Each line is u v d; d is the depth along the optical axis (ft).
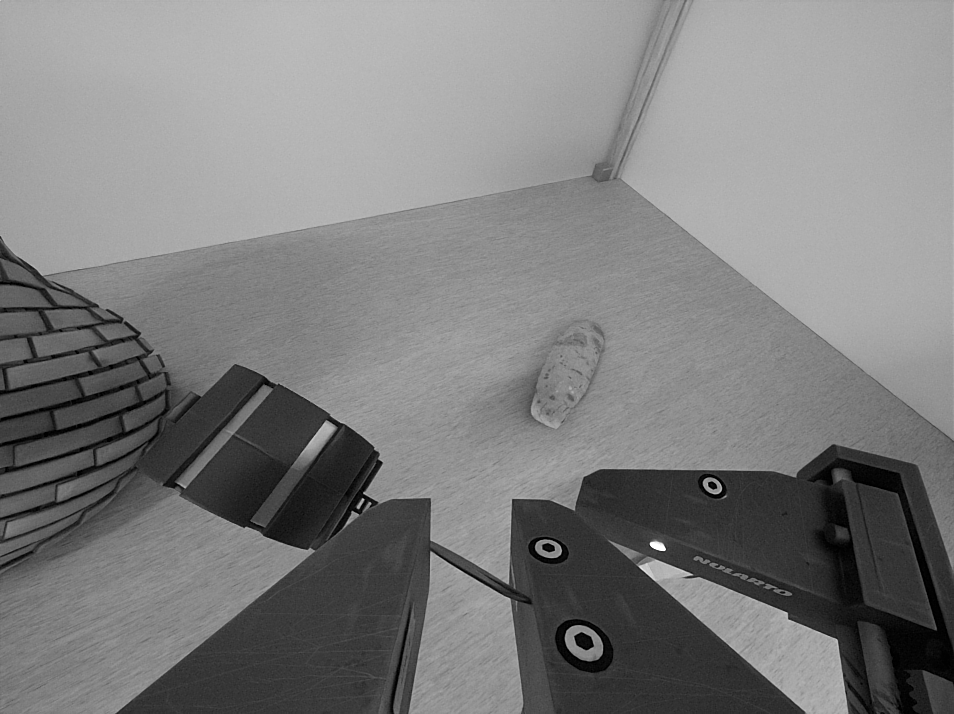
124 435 0.999
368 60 1.481
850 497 0.342
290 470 0.423
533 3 1.598
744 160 1.845
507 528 1.134
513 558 0.286
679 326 1.745
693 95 1.962
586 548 0.243
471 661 0.939
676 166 2.171
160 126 1.350
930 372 1.500
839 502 0.349
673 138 2.133
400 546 0.240
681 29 1.914
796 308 1.849
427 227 2.007
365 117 1.630
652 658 0.166
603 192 2.428
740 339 1.734
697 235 2.191
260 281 1.644
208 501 0.373
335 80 1.481
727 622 1.048
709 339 1.713
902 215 1.428
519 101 1.902
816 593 0.315
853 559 0.314
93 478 0.920
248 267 1.688
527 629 0.211
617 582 0.213
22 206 1.348
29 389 0.797
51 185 1.340
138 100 1.275
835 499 0.356
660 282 1.928
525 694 0.214
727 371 1.607
